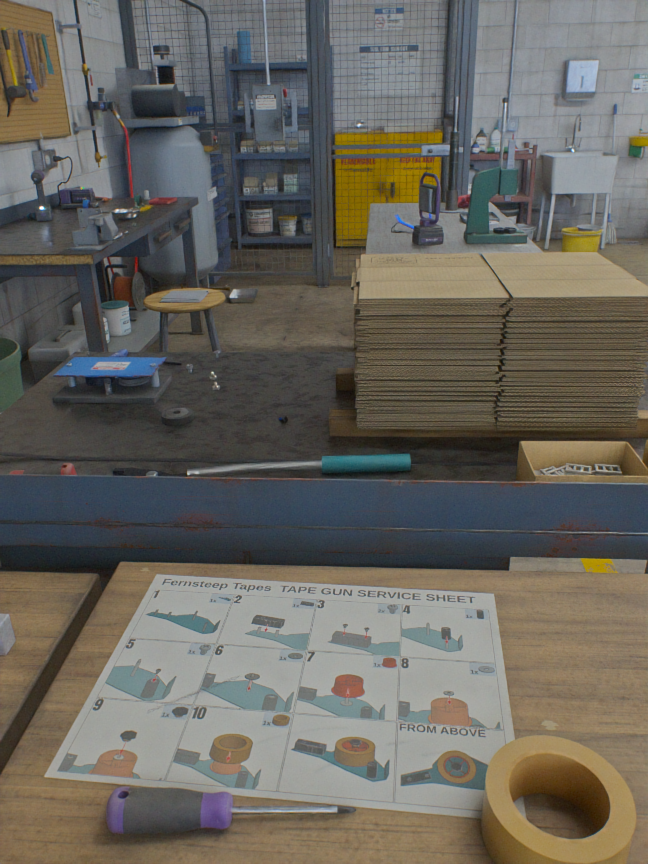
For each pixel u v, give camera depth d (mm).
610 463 1082
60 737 678
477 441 1238
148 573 911
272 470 1133
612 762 639
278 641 791
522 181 7433
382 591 867
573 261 1322
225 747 663
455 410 1187
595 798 578
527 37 6928
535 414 1177
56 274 2982
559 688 720
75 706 712
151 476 990
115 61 5171
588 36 6889
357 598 856
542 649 771
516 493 959
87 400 1430
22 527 1039
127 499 1006
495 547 996
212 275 6018
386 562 1152
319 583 885
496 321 1116
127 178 5438
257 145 7509
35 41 3828
